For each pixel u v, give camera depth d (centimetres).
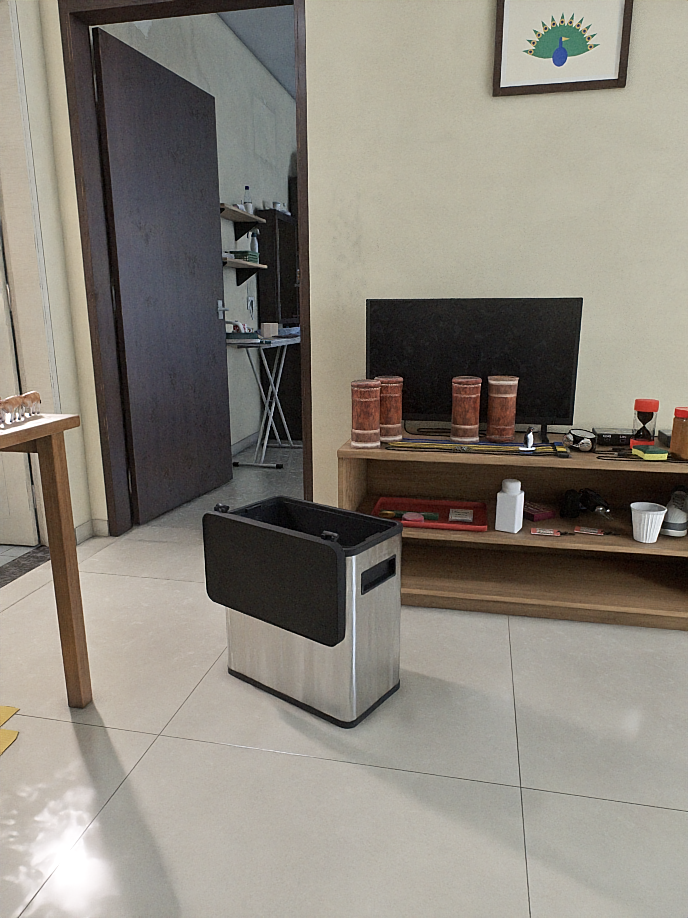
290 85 510.8
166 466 315.7
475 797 131.7
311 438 255.3
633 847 119.3
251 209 424.7
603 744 147.7
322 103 225.2
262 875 113.6
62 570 152.6
